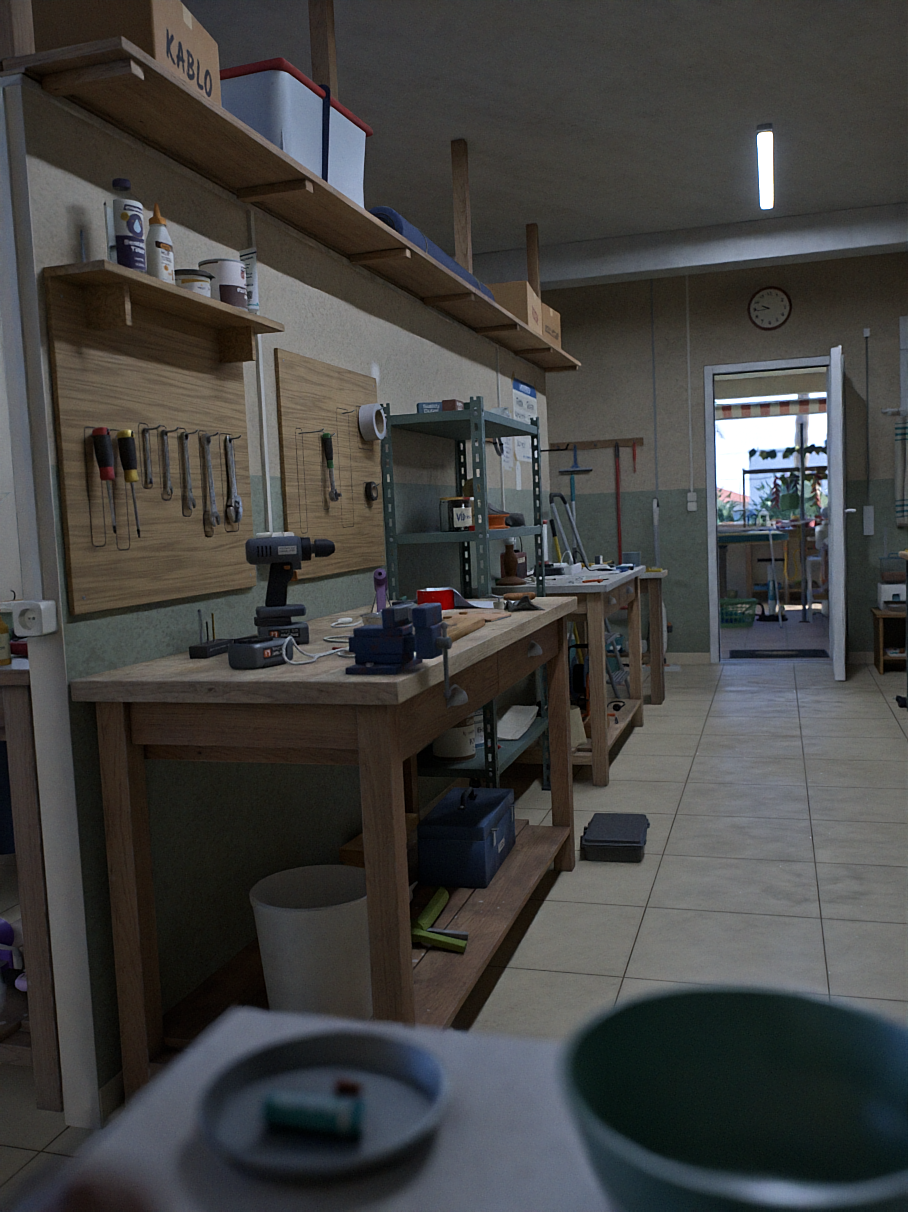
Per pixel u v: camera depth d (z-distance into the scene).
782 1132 0.446
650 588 6.175
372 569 3.483
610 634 6.087
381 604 2.952
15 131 1.896
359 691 1.809
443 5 3.432
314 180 2.581
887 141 4.933
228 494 2.549
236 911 2.578
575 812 4.077
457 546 4.415
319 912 2.021
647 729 5.547
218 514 2.461
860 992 2.486
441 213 5.779
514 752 3.828
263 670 1.995
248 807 2.645
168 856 2.297
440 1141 0.464
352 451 3.301
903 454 7.146
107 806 2.017
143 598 2.200
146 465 2.219
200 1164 0.455
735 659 7.882
